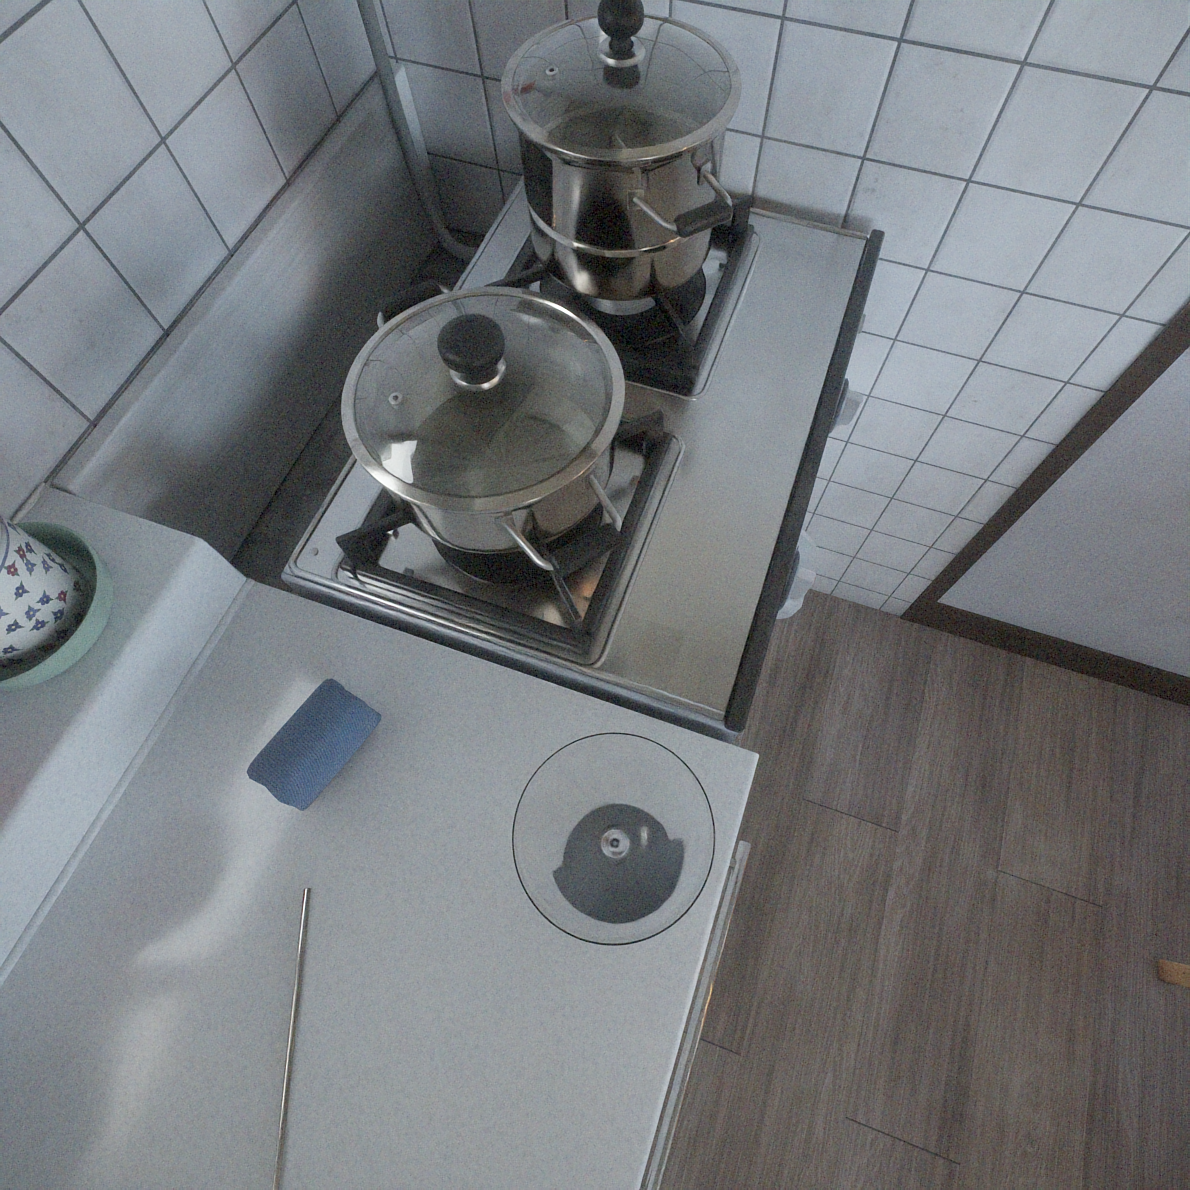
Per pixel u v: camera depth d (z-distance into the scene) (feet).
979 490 3.583
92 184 1.763
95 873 1.708
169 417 2.106
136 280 1.952
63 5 1.587
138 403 1.993
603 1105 1.504
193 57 1.914
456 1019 1.573
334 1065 1.540
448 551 2.010
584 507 1.702
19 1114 1.511
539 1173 1.458
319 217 2.447
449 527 1.617
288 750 1.644
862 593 4.872
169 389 2.076
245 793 1.782
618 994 1.589
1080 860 4.293
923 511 3.879
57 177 1.682
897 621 4.950
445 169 2.989
